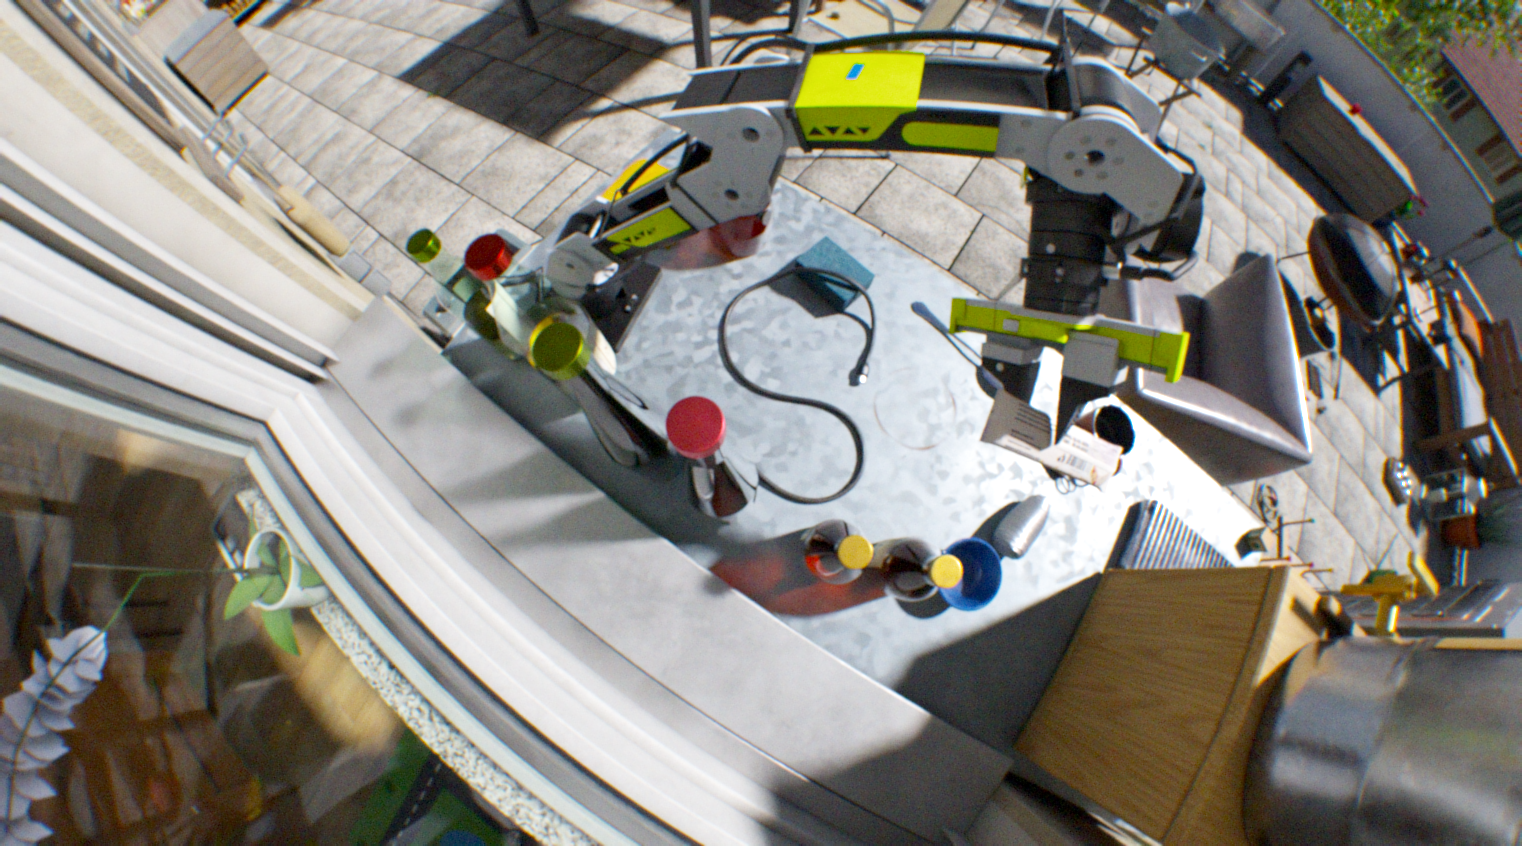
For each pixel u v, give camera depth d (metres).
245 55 1.795
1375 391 1.752
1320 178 2.320
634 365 0.605
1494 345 1.378
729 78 0.271
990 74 0.220
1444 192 1.688
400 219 1.658
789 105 0.240
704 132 0.277
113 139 0.160
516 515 0.495
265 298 0.403
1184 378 0.867
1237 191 2.055
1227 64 2.561
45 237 0.135
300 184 1.724
